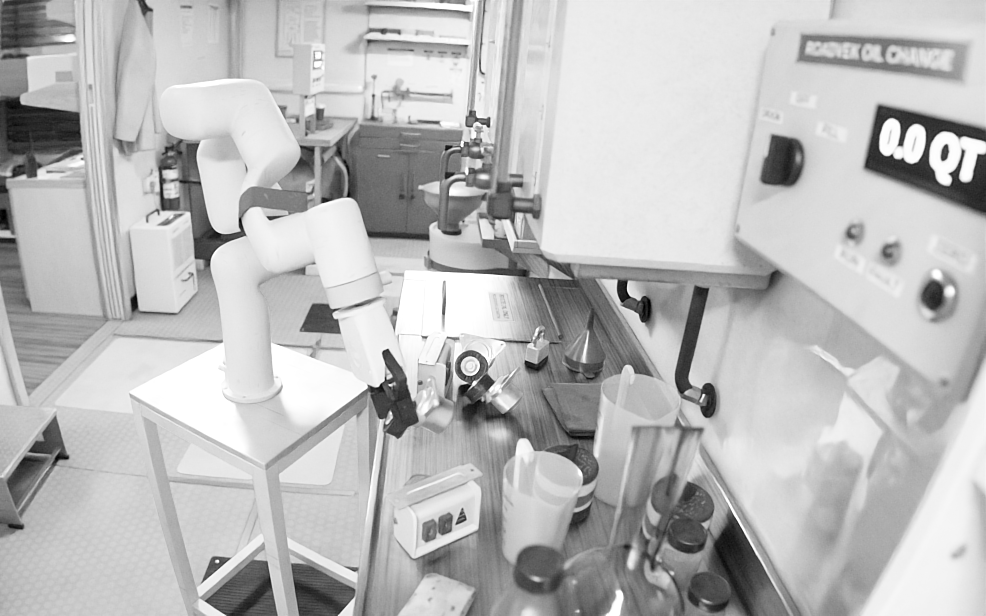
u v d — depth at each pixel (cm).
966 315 29.8
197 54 372.0
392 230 463.6
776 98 51.7
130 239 306.0
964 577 26.1
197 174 397.4
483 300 148.9
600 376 120.1
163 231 297.6
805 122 47.1
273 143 84.2
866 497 51.3
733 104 60.4
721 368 84.7
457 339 129.9
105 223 282.4
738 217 59.2
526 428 101.5
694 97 60.0
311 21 428.1
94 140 265.6
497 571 71.8
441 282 157.5
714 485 80.4
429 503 73.0
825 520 57.2
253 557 157.7
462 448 94.9
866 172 39.4
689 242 66.2
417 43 440.1
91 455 201.8
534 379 117.0
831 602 54.0
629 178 62.9
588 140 61.1
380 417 86.0
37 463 191.9
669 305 106.0
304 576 167.2
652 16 56.5
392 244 457.3
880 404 50.9
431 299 146.7
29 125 428.0
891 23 35.9
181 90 84.8
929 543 24.3
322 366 131.3
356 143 468.1
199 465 206.7
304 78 335.8
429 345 109.6
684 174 63.1
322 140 349.9
